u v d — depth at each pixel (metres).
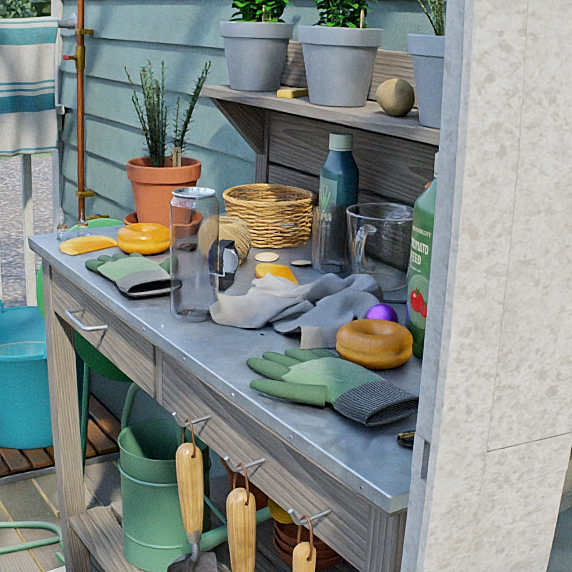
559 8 0.481
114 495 2.404
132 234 1.506
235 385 1.024
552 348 0.549
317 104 1.430
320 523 0.950
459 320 0.500
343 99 1.410
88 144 2.763
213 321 1.224
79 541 1.795
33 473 2.461
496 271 0.500
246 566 1.044
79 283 1.411
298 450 0.921
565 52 0.491
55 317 1.640
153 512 1.561
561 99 0.499
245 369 1.069
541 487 0.583
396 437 0.910
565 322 0.548
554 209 0.519
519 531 0.588
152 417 2.612
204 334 1.175
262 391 0.984
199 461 1.132
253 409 0.986
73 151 2.908
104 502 2.366
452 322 0.499
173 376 1.215
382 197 1.537
